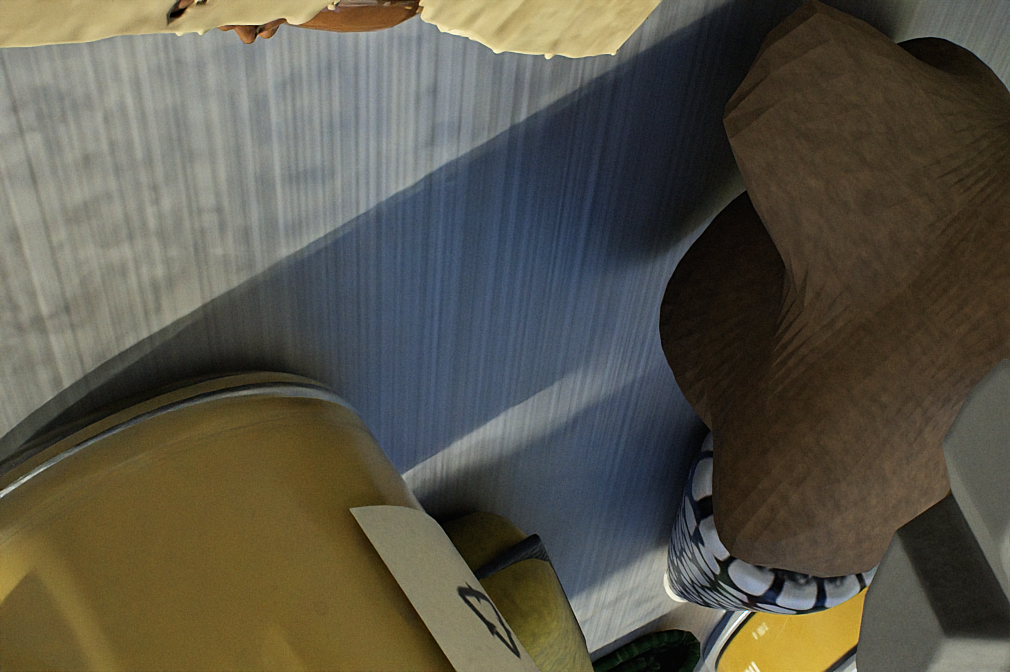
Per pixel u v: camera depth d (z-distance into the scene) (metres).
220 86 0.185
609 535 0.364
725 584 0.333
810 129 0.222
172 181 0.193
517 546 0.297
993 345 0.219
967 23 0.268
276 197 0.206
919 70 0.228
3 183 0.179
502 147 0.225
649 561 0.393
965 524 0.076
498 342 0.267
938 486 0.249
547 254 0.254
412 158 0.215
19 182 0.180
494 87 0.213
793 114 0.222
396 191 0.219
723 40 0.233
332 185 0.211
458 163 0.222
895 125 0.224
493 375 0.275
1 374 0.205
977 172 0.224
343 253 0.224
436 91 0.207
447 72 0.205
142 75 0.177
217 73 0.183
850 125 0.223
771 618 0.454
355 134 0.205
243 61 0.184
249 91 0.188
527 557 0.300
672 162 0.252
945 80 0.231
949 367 0.224
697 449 0.352
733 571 0.327
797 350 0.234
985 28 0.273
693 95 0.240
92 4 0.114
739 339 0.247
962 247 0.222
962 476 0.074
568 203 0.245
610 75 0.225
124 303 0.207
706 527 0.328
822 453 0.231
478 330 0.261
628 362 0.300
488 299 0.255
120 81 0.176
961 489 0.074
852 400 0.229
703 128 0.249
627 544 0.375
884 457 0.232
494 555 0.299
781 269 0.244
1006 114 0.231
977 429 0.073
